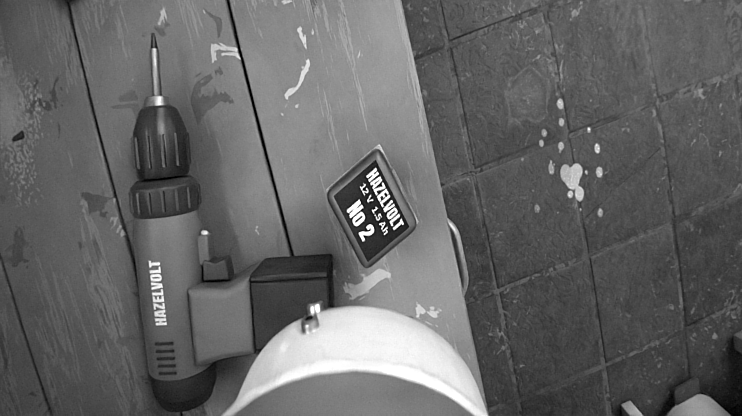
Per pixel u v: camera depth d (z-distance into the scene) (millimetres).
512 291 1303
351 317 120
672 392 1352
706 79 1223
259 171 374
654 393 1351
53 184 374
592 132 1242
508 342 1326
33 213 378
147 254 325
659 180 1261
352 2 356
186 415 403
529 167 1255
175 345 336
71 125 368
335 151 372
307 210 378
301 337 115
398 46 361
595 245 1285
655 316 1316
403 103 367
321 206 378
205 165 373
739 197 1269
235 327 339
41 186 374
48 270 385
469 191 1264
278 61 362
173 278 331
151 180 336
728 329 1325
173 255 329
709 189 1265
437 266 385
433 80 1223
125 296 388
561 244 1285
